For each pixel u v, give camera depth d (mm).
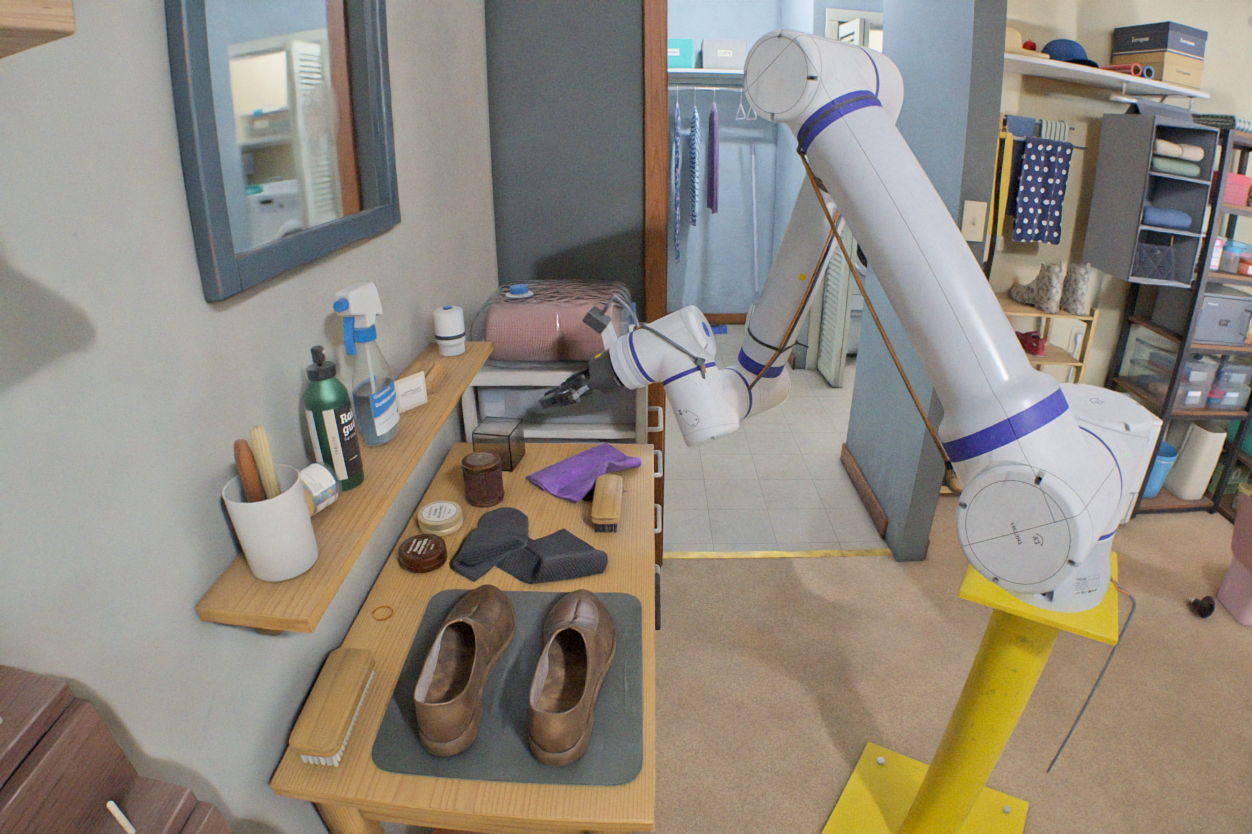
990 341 669
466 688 658
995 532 672
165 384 500
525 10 1495
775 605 1995
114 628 424
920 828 1139
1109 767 1311
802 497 2583
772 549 2268
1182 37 1634
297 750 613
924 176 711
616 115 1608
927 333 707
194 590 533
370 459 797
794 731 1540
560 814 591
